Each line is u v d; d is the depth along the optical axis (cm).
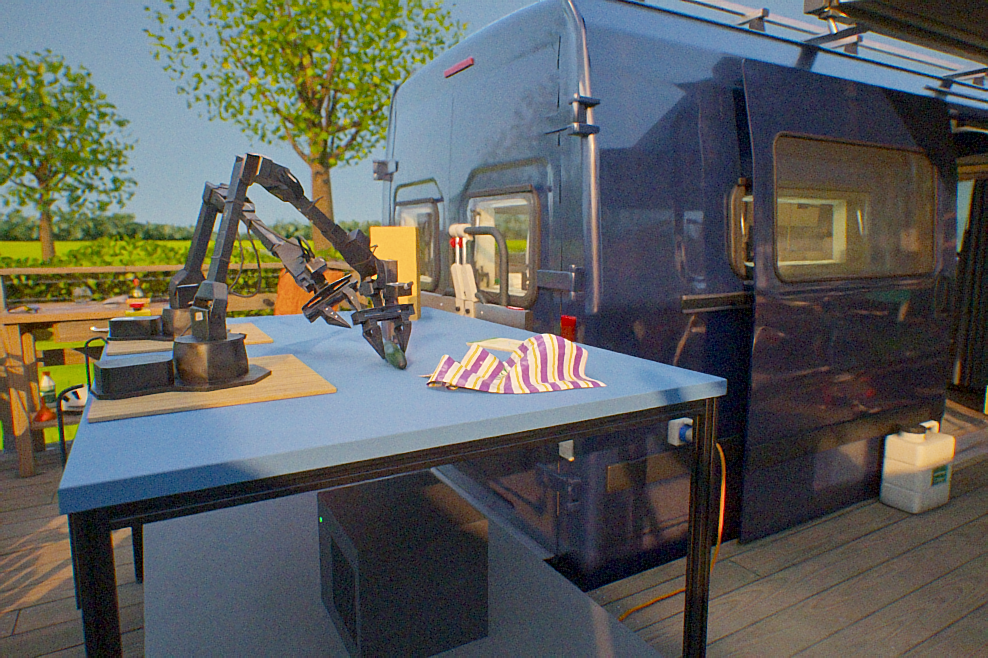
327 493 156.8
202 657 139.4
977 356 426.8
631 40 207.9
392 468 91.8
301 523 204.6
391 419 97.1
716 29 237.2
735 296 230.6
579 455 210.3
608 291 201.1
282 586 167.7
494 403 106.4
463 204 270.2
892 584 209.6
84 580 73.9
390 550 131.3
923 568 219.6
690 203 218.9
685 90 218.6
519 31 229.3
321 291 148.6
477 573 142.9
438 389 116.2
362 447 88.0
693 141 219.4
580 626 150.3
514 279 275.5
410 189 321.7
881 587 207.8
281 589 166.2
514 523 250.8
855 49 301.2
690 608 132.1
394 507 148.6
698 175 220.3
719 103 226.9
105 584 75.0
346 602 138.8
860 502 274.3
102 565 74.6
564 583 168.9
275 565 178.4
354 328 194.0
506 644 143.7
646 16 218.1
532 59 222.3
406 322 142.4
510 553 185.0
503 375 126.9
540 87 218.0
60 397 109.3
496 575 173.0
